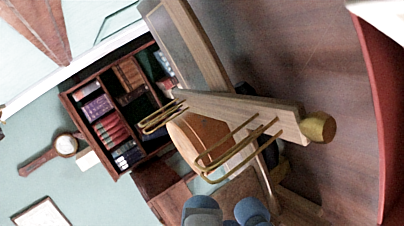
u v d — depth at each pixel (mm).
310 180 217
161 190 1746
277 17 154
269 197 239
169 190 1729
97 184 2369
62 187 2300
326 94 149
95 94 2230
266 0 153
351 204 166
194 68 335
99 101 2016
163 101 2370
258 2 162
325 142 110
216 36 242
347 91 128
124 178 2418
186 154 357
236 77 254
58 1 219
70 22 374
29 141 2182
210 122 310
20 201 2226
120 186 2420
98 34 680
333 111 150
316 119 113
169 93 2166
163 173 1950
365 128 125
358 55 107
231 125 236
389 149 63
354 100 126
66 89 2198
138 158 2146
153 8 332
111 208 2430
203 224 118
